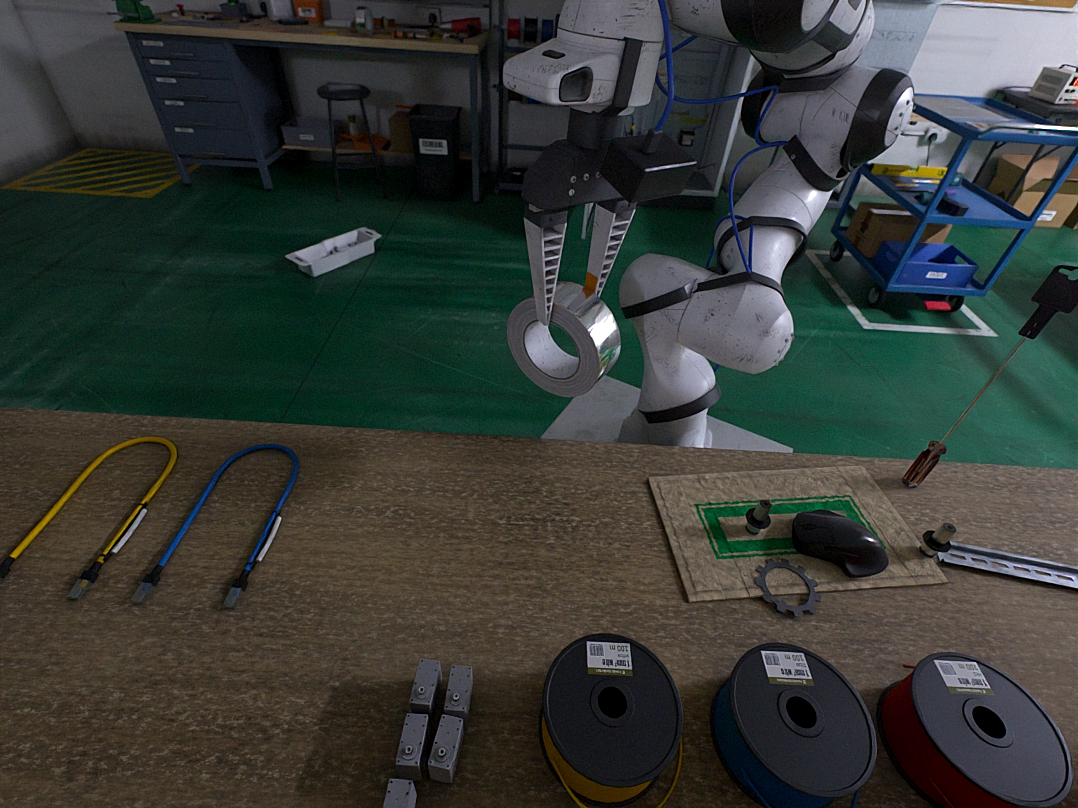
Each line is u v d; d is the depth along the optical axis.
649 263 0.757
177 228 3.042
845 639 0.593
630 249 3.135
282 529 0.663
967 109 2.432
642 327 0.775
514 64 0.422
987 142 3.785
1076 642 0.604
